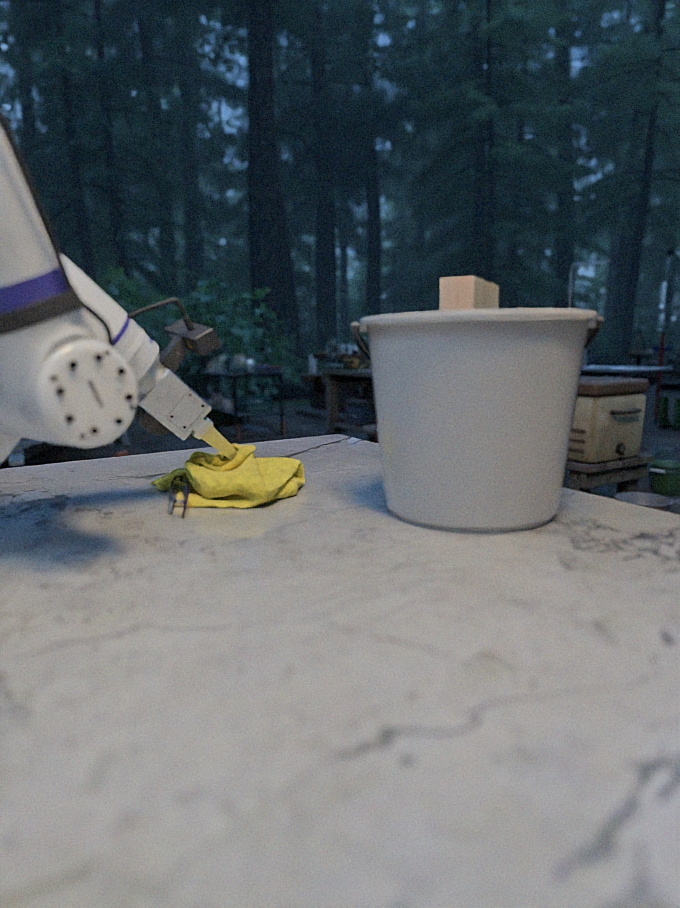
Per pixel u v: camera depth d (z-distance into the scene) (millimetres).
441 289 654
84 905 227
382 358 675
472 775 291
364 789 283
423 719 335
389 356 661
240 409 6669
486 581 528
